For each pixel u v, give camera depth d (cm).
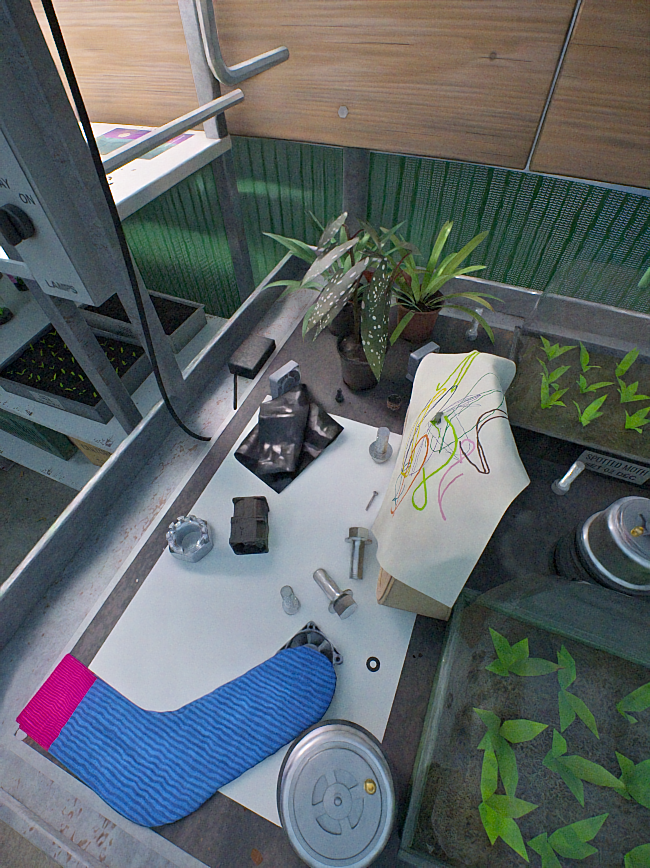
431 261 61.3
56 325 50.9
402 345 68.1
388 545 35.8
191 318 95.5
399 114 57.8
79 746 35.3
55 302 47.9
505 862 27.5
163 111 70.7
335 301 48.9
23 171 32.8
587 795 29.5
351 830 23.5
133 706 37.1
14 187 34.4
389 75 54.7
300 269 84.1
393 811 24.5
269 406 57.8
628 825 28.4
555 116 51.1
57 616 43.7
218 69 44.7
